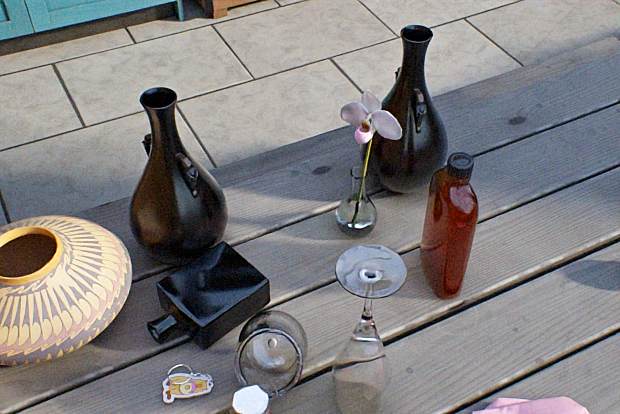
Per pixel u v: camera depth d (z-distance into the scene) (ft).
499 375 3.085
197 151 7.852
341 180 3.916
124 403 2.977
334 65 9.015
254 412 2.561
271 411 2.955
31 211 7.193
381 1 10.085
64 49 9.155
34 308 2.890
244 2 9.729
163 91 3.036
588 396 3.025
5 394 3.005
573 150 4.107
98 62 8.975
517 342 3.202
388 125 3.094
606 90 4.500
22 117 8.211
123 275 3.106
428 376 3.076
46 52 9.101
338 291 3.387
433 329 3.243
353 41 9.387
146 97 3.014
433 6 10.005
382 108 3.604
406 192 3.796
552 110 4.359
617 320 3.293
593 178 3.948
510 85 6.280
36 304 2.895
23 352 2.848
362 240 3.613
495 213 3.773
